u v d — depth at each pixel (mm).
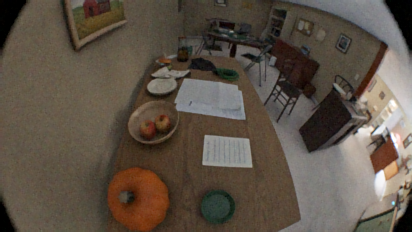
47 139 131
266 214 354
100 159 371
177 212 351
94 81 328
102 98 393
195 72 880
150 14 714
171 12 1427
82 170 259
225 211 360
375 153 1064
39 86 93
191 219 341
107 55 374
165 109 577
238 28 3754
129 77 619
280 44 2544
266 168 472
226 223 338
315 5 1111
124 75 558
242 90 787
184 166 459
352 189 906
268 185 426
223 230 321
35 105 88
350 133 1089
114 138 492
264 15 3192
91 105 327
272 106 1876
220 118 620
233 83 828
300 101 2110
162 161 462
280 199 387
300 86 2371
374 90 1565
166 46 1482
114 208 225
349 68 1061
